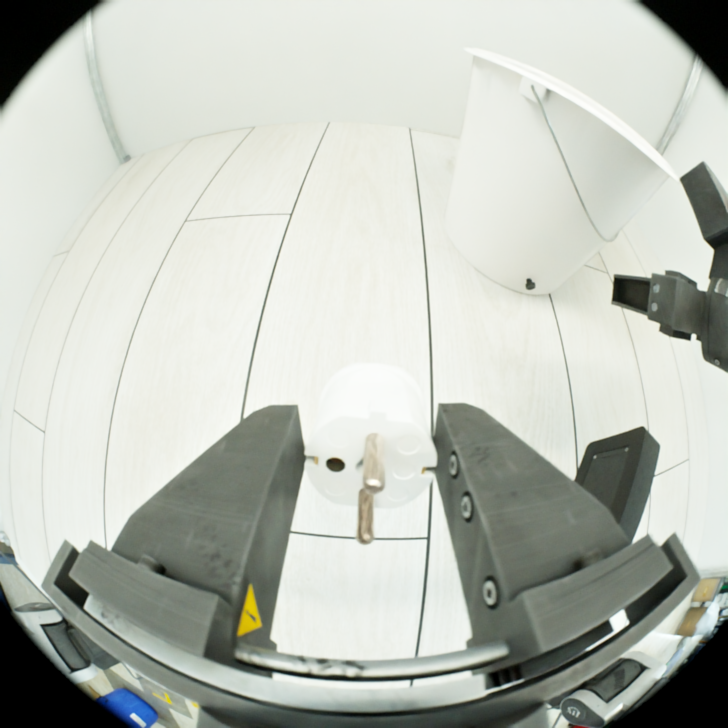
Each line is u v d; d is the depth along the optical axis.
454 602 0.205
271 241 0.357
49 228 0.304
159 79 0.302
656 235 0.462
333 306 0.323
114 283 0.320
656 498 0.241
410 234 0.376
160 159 0.472
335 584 0.210
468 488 0.062
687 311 0.081
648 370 0.327
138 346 0.286
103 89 0.228
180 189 0.410
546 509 0.051
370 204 0.397
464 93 0.427
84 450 0.223
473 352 0.313
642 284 0.141
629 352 0.336
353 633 0.187
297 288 0.329
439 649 0.178
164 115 0.412
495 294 0.348
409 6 0.230
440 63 0.363
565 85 0.207
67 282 0.318
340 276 0.340
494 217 0.276
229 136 0.499
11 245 0.185
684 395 0.316
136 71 0.241
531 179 0.206
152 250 0.347
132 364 0.276
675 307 0.081
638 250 0.464
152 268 0.333
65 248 0.354
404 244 0.368
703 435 0.282
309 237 0.363
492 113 0.185
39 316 0.285
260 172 0.426
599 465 0.229
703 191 0.054
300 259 0.347
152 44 0.188
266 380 0.284
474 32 0.268
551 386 0.303
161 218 0.376
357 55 0.360
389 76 0.410
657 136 0.294
